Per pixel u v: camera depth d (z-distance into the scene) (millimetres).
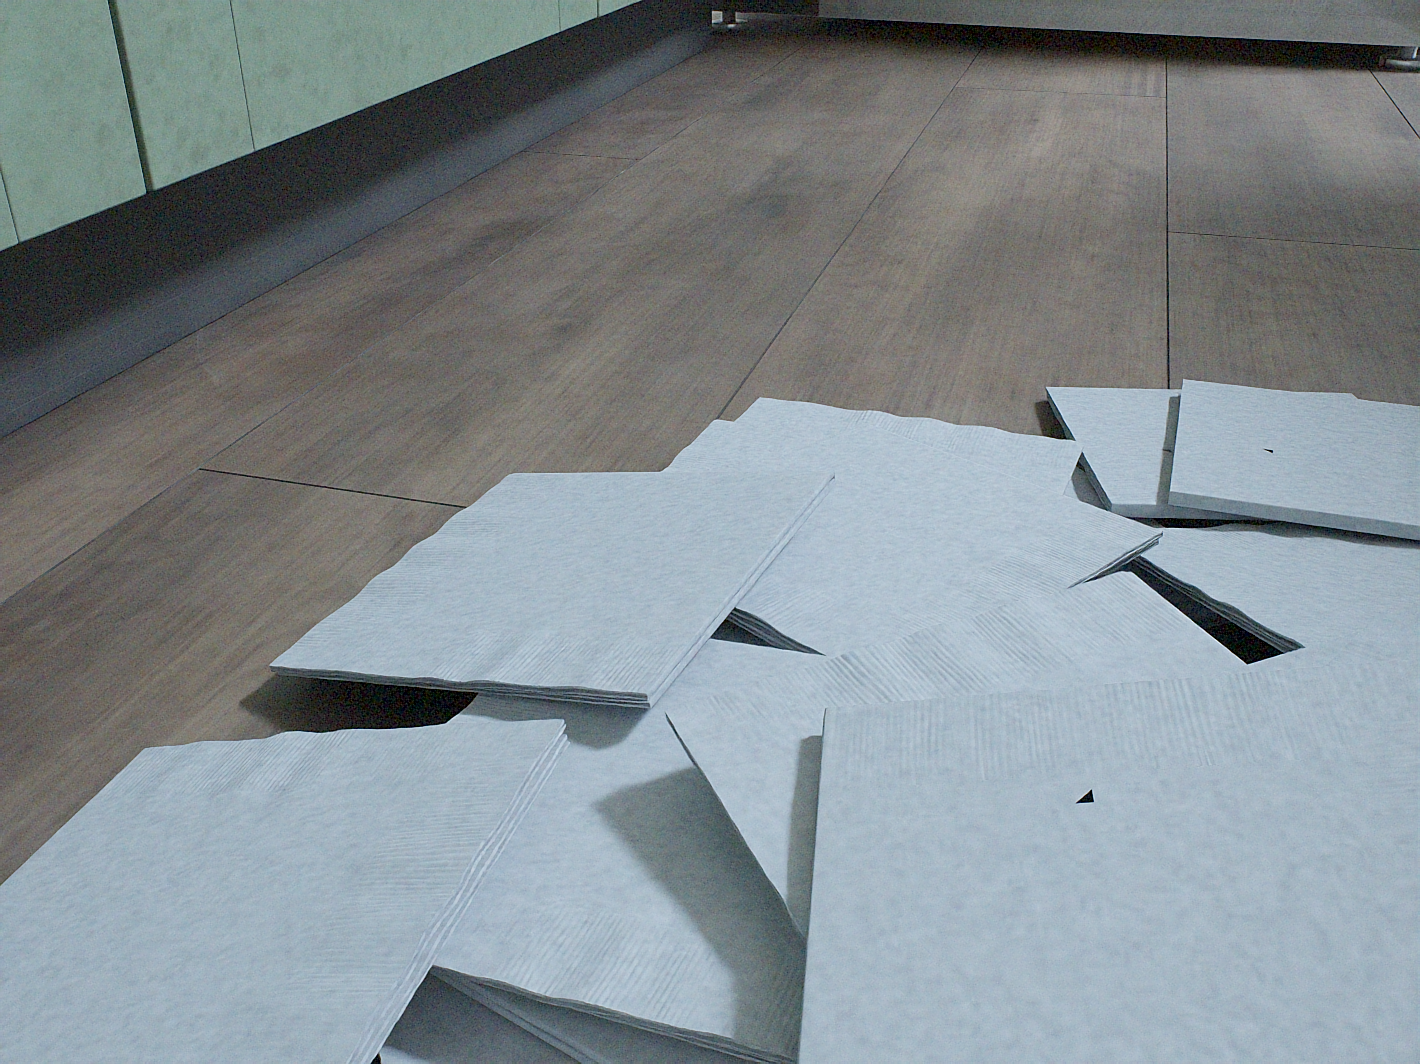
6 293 545
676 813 304
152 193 620
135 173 520
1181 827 245
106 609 437
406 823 297
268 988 257
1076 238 798
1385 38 1260
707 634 353
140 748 373
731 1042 246
